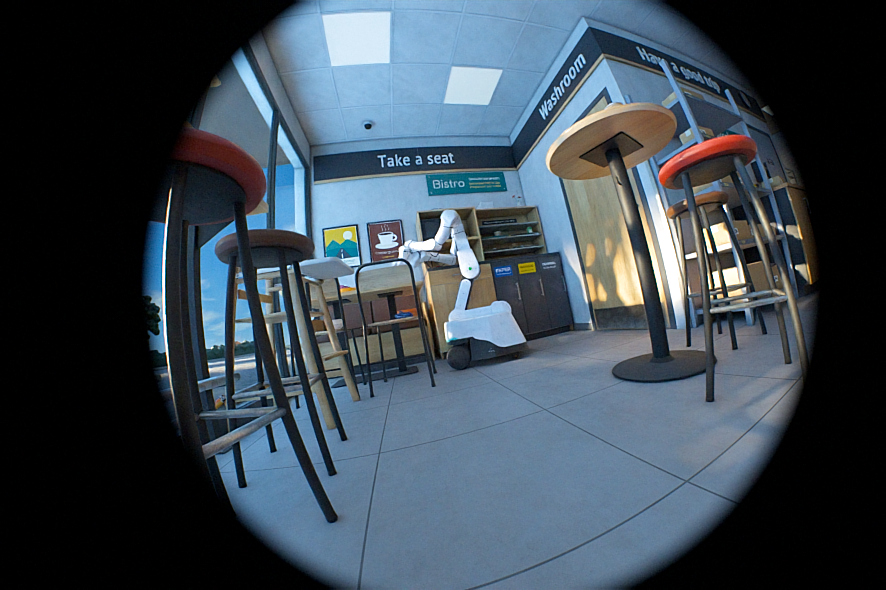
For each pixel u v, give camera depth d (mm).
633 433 660
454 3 1812
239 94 2135
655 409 759
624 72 2012
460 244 2375
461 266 2312
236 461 601
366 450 852
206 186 388
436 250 2401
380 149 3458
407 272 1768
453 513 489
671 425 638
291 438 469
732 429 514
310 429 1111
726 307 676
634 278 2218
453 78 2691
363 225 3272
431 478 640
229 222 988
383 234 3308
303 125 2824
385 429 1041
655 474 469
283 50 1806
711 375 689
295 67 2030
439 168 3611
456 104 3116
